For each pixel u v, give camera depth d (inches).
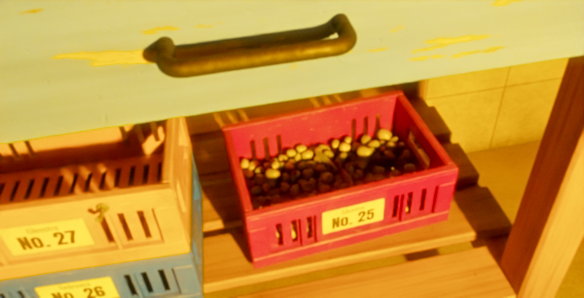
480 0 15.10
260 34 14.36
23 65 13.53
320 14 14.34
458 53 16.16
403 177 28.51
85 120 14.96
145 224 26.36
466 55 16.27
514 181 51.44
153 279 26.71
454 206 33.08
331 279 29.37
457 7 15.10
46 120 14.70
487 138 53.88
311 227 30.28
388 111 34.90
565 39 16.67
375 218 30.18
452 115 50.80
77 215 22.52
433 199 30.58
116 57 13.92
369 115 34.66
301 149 33.94
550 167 23.34
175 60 12.90
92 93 14.46
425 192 30.87
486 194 33.75
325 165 33.94
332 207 28.03
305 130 33.96
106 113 14.95
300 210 27.48
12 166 29.46
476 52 16.28
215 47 14.33
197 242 28.83
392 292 28.61
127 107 14.97
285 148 34.46
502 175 52.11
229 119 40.58
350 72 15.78
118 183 31.52
